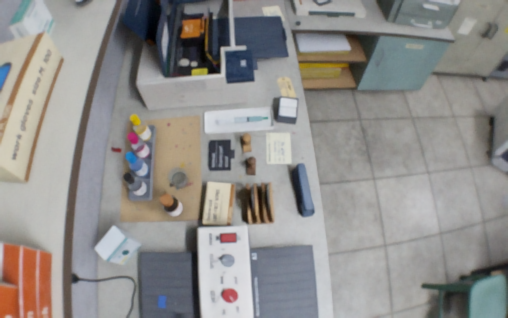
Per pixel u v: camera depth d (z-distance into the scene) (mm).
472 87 2010
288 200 872
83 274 703
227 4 1122
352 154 1777
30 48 344
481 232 1514
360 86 1841
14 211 314
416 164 1738
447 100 1949
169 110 1010
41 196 323
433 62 1605
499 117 1693
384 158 1761
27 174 330
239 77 890
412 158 1756
